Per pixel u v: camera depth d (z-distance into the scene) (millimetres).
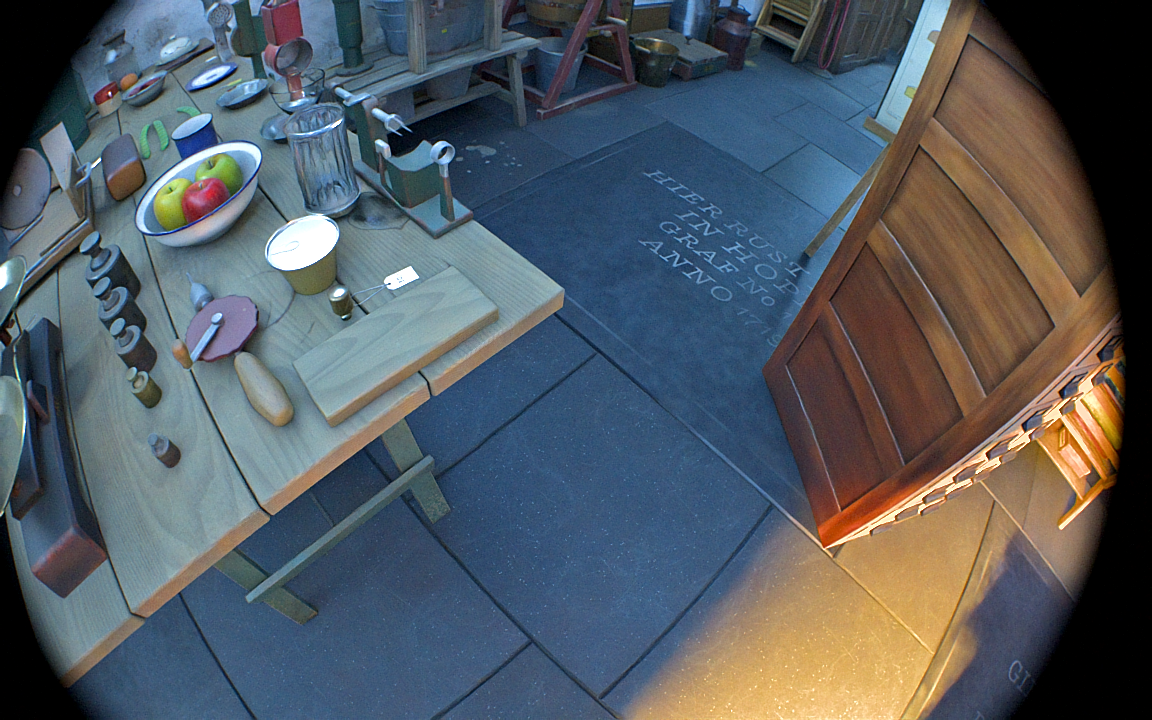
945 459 749
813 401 1217
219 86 888
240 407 451
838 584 1113
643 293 1597
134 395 415
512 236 1702
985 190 573
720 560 1150
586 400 1373
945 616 1038
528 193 1840
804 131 2429
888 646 1007
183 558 361
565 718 932
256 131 743
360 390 449
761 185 2024
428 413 1320
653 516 1207
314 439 441
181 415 439
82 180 541
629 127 2189
